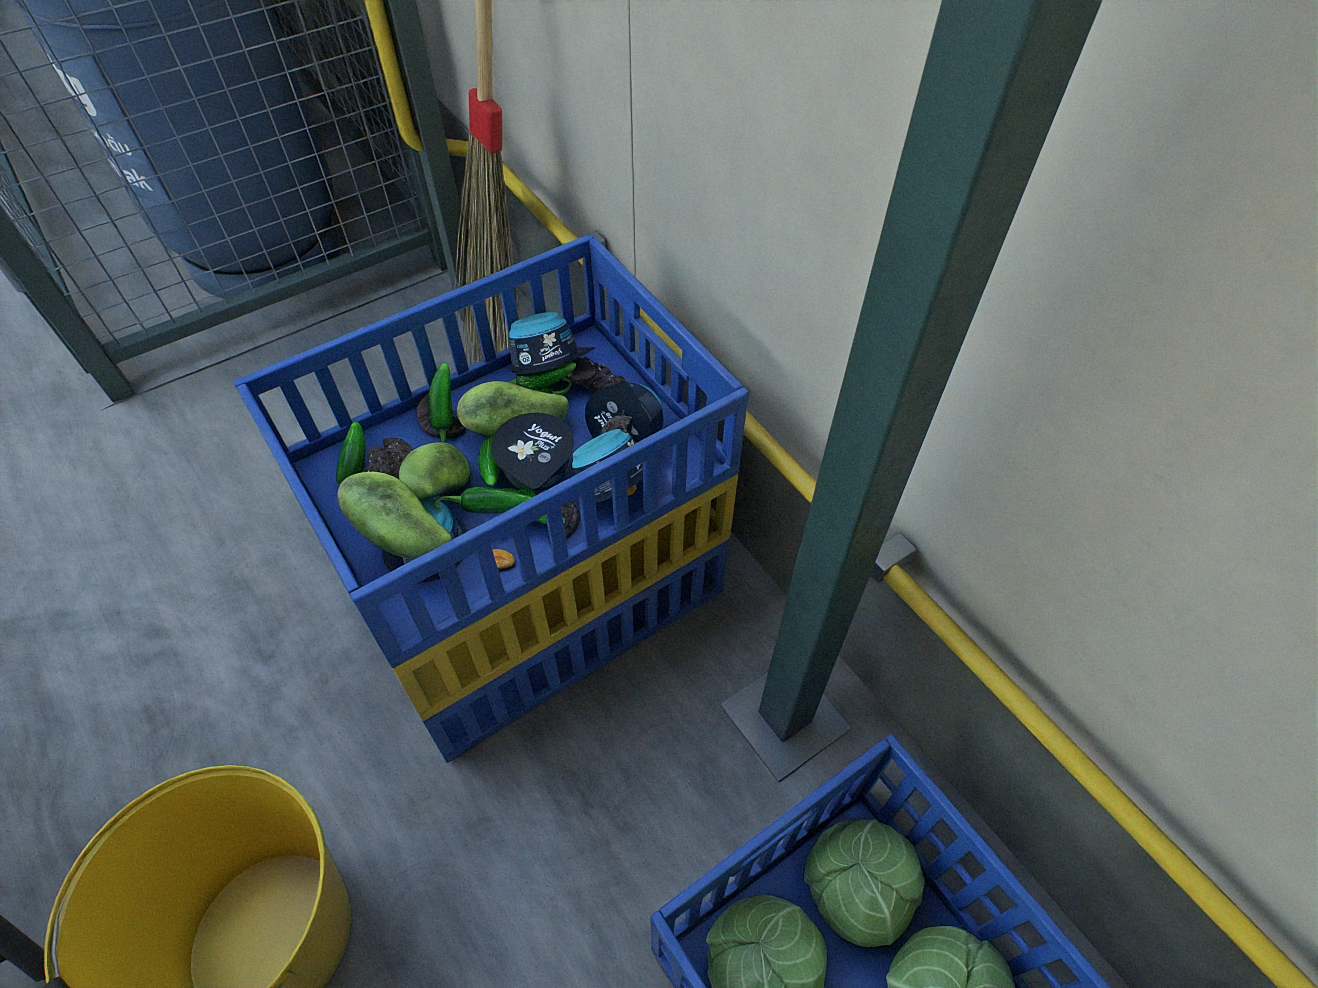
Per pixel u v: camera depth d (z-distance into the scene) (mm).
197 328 1656
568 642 1212
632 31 1053
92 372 1592
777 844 1082
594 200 1360
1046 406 775
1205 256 596
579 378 1196
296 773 1252
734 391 1039
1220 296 600
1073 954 929
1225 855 855
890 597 1148
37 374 1705
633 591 1222
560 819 1216
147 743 1277
